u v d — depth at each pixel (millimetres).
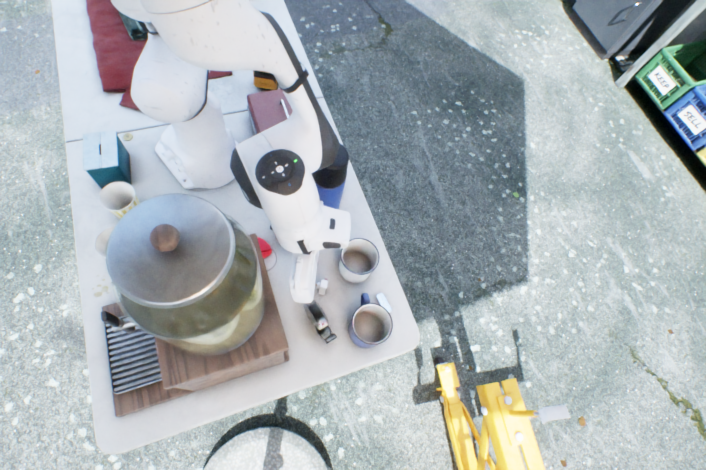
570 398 1613
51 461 1294
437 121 2134
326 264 927
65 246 1590
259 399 789
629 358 1721
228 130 939
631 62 2585
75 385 1393
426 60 2319
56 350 1431
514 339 1686
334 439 1436
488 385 1120
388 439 1460
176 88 622
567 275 1851
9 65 1911
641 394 1660
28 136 1768
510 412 1079
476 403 1556
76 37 1104
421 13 2492
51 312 1481
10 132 1764
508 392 1120
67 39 1096
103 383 762
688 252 2004
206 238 437
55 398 1369
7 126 1775
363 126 2050
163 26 412
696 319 1848
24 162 1715
